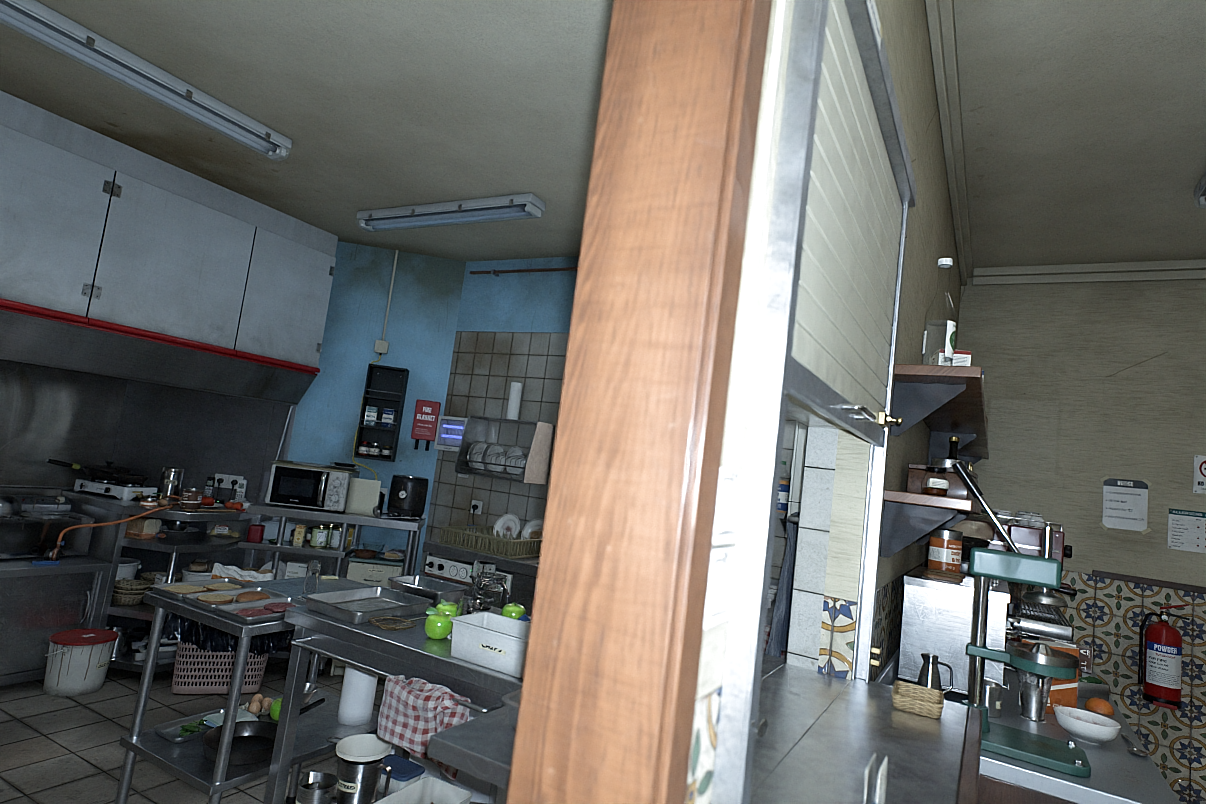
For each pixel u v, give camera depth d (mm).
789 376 854
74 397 4255
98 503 4002
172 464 4494
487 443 4521
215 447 4536
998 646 1989
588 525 714
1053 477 3982
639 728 655
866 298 1348
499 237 4217
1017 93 2505
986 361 4233
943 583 2075
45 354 3342
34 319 3229
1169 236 3537
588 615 699
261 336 4182
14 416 4012
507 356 4548
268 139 3085
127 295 3547
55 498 4054
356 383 4686
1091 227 3534
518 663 1690
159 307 3680
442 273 4826
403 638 1910
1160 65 2280
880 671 2037
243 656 2016
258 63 2567
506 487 4392
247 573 3824
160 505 4002
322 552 4199
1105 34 2166
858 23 1086
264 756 2130
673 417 686
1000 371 4189
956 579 2135
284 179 3714
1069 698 2015
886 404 1676
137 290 3585
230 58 2560
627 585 683
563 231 3960
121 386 4470
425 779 2213
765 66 813
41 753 2889
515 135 2860
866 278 1344
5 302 3110
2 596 3461
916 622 2097
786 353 836
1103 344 3964
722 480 743
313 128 3046
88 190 3379
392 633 1946
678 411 684
